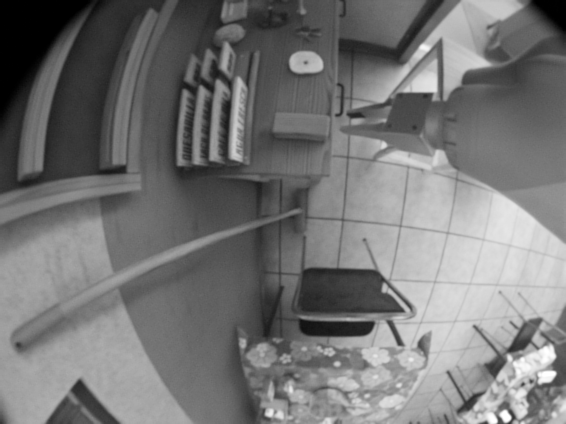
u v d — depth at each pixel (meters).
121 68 0.101
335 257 1.331
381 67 0.810
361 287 0.903
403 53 0.667
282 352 0.779
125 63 0.102
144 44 0.100
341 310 0.573
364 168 1.100
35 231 0.084
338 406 0.788
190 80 0.268
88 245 0.185
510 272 1.330
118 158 0.170
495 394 1.014
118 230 0.248
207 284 0.619
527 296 1.434
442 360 1.748
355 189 1.154
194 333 0.532
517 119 0.064
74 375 0.132
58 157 0.086
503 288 1.397
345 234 1.268
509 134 0.076
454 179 1.079
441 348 1.673
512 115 0.066
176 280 0.446
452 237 1.242
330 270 0.883
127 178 0.221
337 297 0.657
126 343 0.266
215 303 0.683
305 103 0.349
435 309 1.485
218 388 0.670
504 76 0.178
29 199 0.058
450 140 0.129
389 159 1.068
